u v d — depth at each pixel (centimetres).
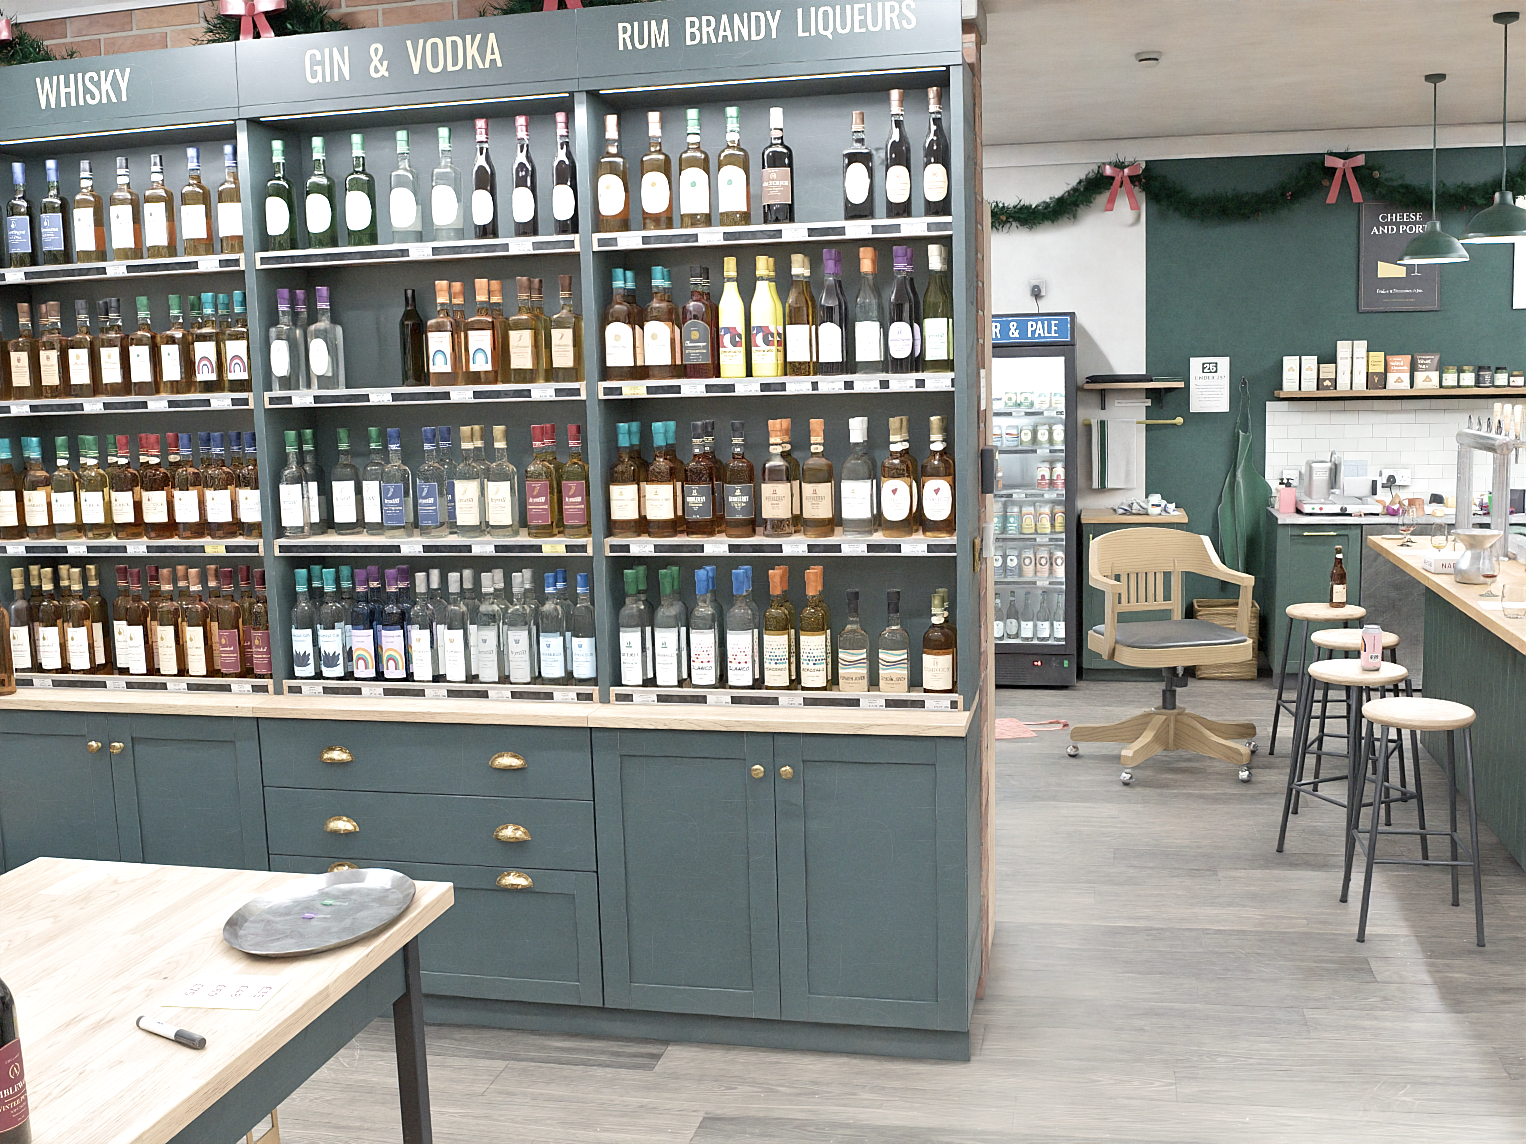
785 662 382.7
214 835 410.3
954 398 389.3
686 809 379.1
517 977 396.1
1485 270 792.1
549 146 403.3
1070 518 788.0
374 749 395.0
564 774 384.2
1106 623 632.3
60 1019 208.4
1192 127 779.6
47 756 418.9
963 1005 369.7
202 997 215.4
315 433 428.3
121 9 426.9
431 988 401.3
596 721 378.1
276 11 400.2
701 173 368.8
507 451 417.8
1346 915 466.5
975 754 387.4
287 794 402.6
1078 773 640.4
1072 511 787.3
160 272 402.1
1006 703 776.9
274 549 406.7
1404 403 809.4
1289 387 805.2
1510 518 746.1
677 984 386.4
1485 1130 331.8
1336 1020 392.1
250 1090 210.5
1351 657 775.1
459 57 375.3
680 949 384.8
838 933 375.0
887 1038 380.5
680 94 379.3
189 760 408.8
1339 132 790.6
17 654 431.5
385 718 390.8
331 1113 357.1
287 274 412.6
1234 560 831.2
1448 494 810.8
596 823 384.1
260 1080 213.1
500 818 389.8
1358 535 766.2
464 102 380.2
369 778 396.5
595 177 378.3
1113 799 600.6
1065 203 821.5
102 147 427.1
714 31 360.8
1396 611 766.0
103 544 417.5
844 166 360.8
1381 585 765.9
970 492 370.0
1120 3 392.2
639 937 386.8
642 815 381.9
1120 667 816.1
